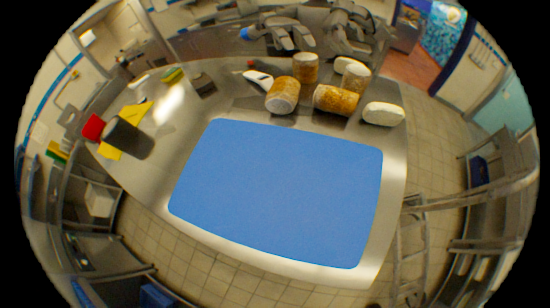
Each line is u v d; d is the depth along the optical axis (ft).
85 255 1.298
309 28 1.250
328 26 0.836
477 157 2.475
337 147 0.985
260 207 0.891
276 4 3.251
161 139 1.251
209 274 3.185
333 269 0.743
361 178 0.892
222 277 3.142
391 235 0.771
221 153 1.054
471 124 3.965
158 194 1.039
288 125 1.143
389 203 0.853
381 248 0.749
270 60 1.556
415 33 4.119
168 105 1.446
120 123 1.078
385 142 1.015
